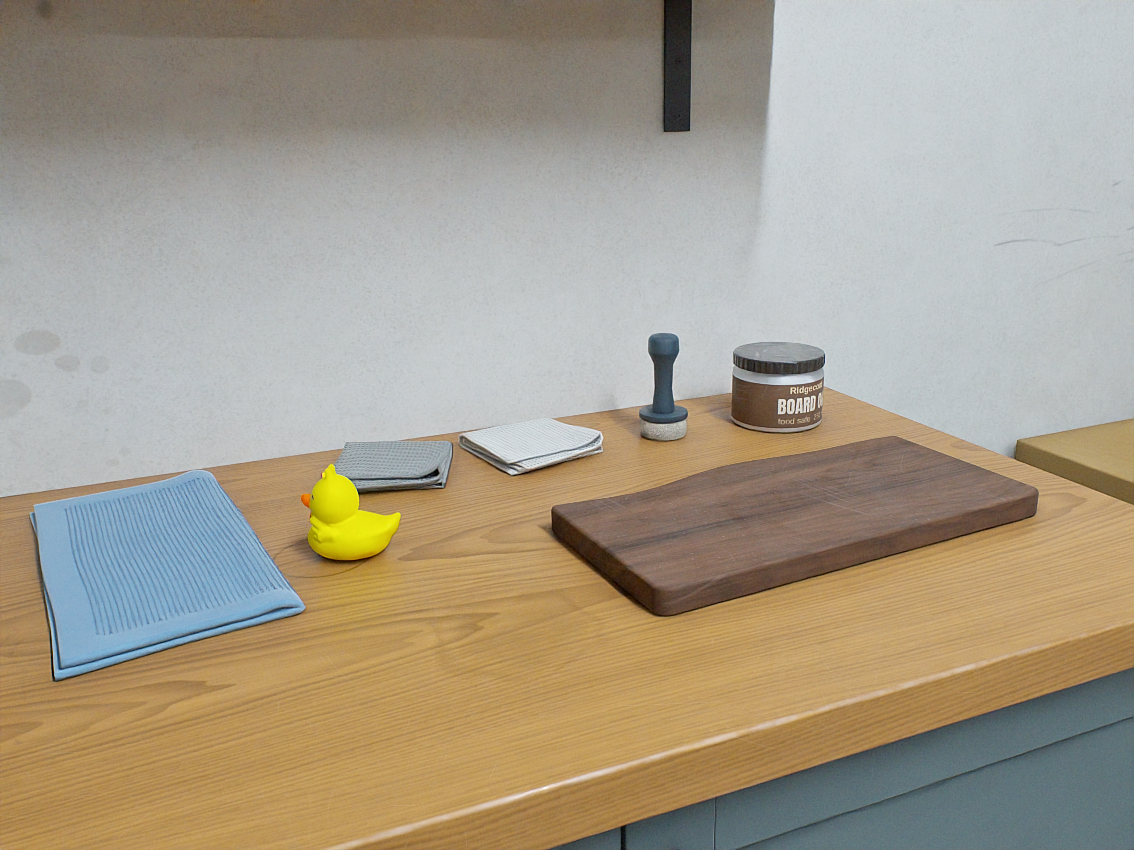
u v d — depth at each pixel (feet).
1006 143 4.035
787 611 2.158
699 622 2.121
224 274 3.017
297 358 3.170
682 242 3.589
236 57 2.869
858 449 2.945
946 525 2.465
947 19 3.765
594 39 3.261
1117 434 4.471
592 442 3.174
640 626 2.110
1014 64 3.943
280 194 3.017
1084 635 2.041
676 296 3.639
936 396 4.260
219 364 3.083
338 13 2.942
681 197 3.538
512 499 2.821
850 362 4.031
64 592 2.245
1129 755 2.387
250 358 3.114
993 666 1.956
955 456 3.080
